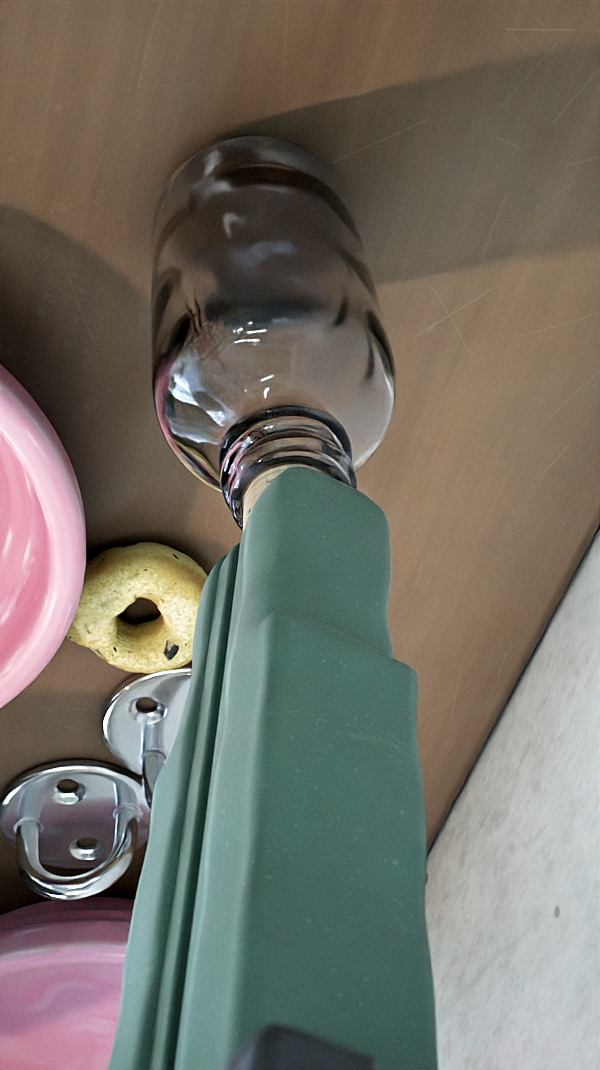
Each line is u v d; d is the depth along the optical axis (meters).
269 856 0.123
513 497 0.329
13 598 0.315
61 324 0.291
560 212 0.284
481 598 0.348
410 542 0.335
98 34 0.255
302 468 0.183
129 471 0.315
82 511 0.289
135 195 0.275
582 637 0.345
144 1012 0.130
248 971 0.112
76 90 0.261
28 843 0.374
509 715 0.379
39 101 0.262
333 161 0.274
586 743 0.333
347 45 0.260
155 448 0.312
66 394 0.301
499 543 0.337
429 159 0.275
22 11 0.251
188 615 0.327
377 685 0.150
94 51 0.257
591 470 0.326
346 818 0.131
